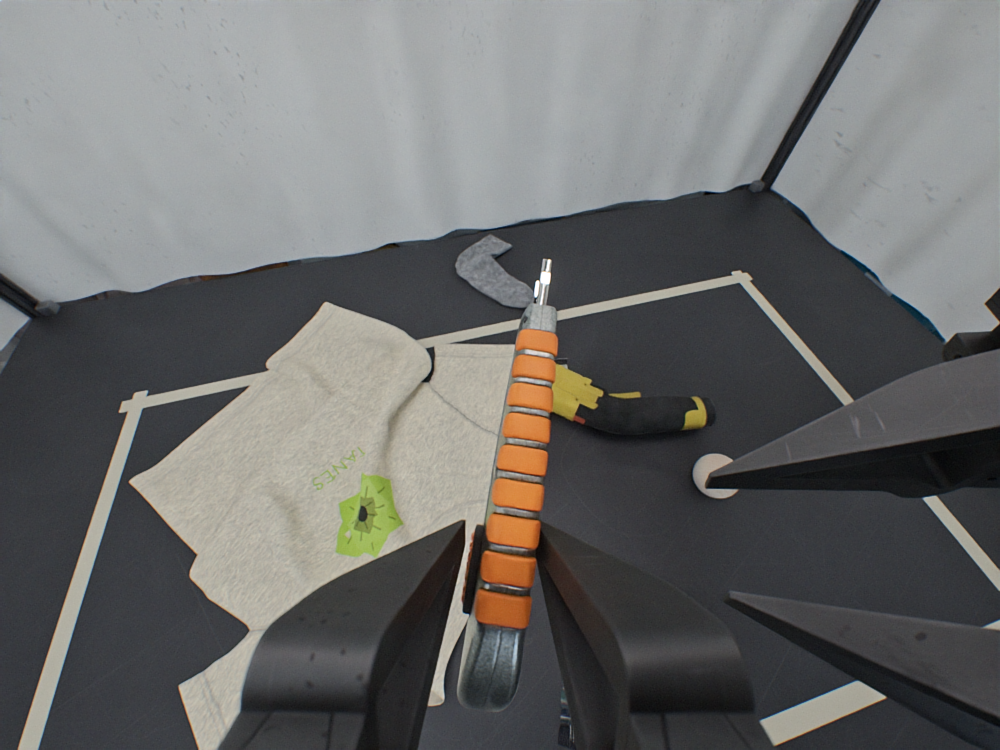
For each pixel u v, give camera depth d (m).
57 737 0.332
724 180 0.783
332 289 0.649
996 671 0.068
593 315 0.611
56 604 0.391
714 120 0.678
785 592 0.393
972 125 0.500
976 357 0.094
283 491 0.446
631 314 0.611
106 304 0.636
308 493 0.452
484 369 0.551
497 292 0.630
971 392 0.091
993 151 0.492
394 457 0.475
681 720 0.055
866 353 0.564
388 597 0.073
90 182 0.521
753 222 0.745
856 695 0.345
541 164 0.670
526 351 0.132
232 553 0.406
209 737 0.331
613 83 0.586
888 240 0.630
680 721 0.055
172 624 0.381
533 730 0.335
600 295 0.636
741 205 0.777
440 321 0.606
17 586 0.400
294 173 0.572
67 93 0.442
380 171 0.609
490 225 0.735
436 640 0.097
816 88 0.656
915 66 0.547
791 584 0.397
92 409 0.522
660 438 0.491
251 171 0.561
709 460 0.430
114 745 0.330
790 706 0.342
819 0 0.555
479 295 0.638
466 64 0.523
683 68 0.600
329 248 0.684
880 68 0.588
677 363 0.557
